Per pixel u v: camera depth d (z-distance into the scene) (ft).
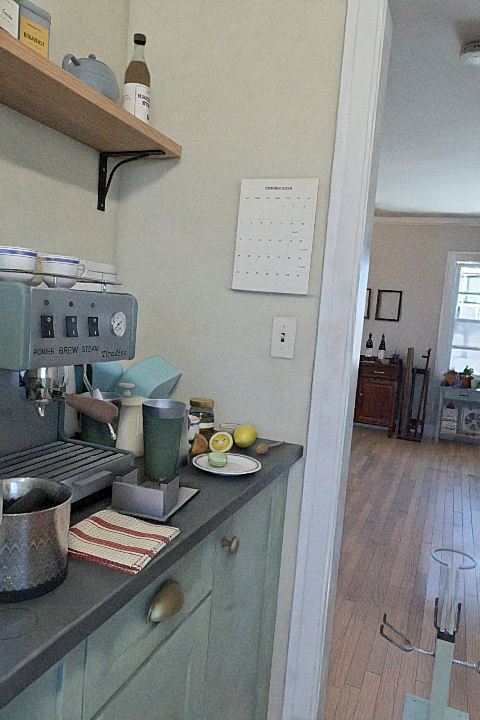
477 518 11.717
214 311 5.005
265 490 4.213
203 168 4.964
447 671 5.425
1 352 2.415
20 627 1.849
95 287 5.099
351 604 7.796
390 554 9.569
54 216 4.535
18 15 3.327
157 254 5.202
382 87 4.502
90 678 2.230
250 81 4.743
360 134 4.365
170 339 5.201
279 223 4.670
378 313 20.387
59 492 2.300
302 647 4.813
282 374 4.787
